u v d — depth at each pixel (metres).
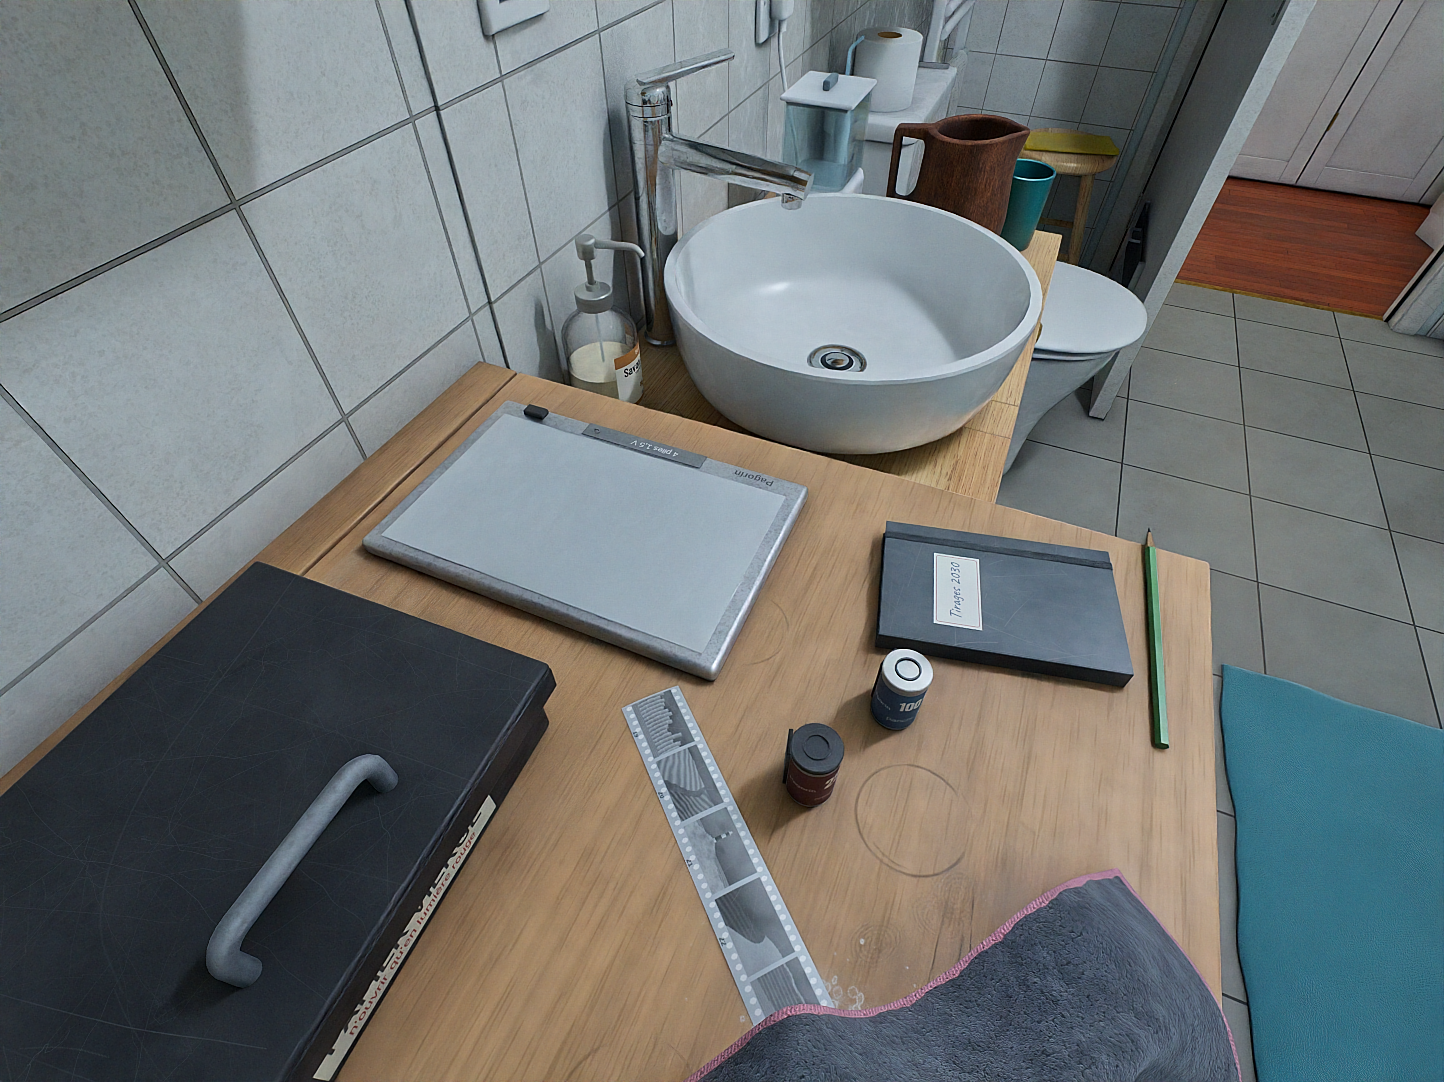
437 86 0.493
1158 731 0.388
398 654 0.359
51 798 0.310
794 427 0.654
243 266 0.410
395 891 0.285
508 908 0.333
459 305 0.583
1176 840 0.354
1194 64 1.990
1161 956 0.294
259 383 0.441
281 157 0.412
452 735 0.330
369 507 0.507
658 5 0.710
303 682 0.348
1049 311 1.440
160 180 0.359
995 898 0.336
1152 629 0.432
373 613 0.376
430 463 0.537
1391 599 1.538
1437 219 2.598
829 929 0.327
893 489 0.520
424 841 0.298
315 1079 0.275
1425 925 1.108
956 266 0.814
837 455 0.726
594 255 0.631
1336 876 1.155
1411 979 1.058
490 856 0.348
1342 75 2.673
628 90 0.659
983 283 0.786
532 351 0.688
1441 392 2.031
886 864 0.346
